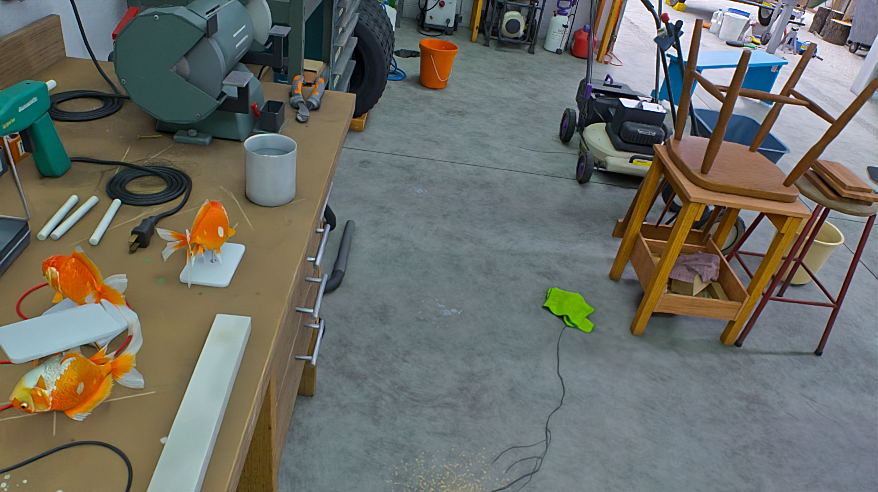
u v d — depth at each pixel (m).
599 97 3.601
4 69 1.065
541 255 2.561
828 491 1.729
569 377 1.976
